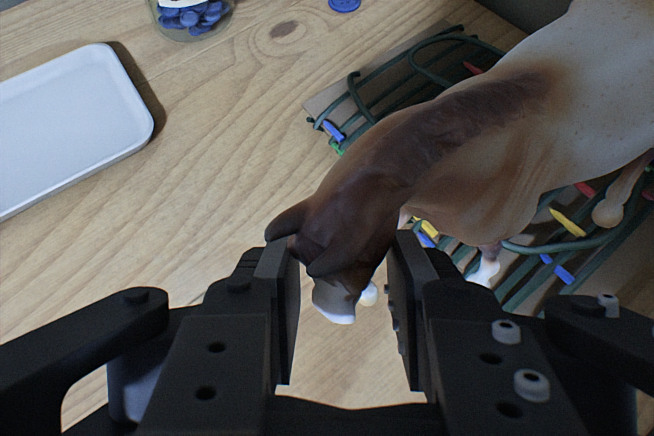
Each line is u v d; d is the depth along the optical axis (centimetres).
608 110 13.9
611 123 13.9
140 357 8.2
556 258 26.3
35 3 50.1
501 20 42.6
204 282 30.5
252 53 42.8
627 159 14.6
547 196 28.8
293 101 39.0
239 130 37.7
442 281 8.9
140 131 37.9
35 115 40.0
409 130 10.2
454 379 5.2
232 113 38.8
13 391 6.3
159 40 44.9
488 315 7.5
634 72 13.8
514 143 12.7
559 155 13.7
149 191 35.0
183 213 33.6
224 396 5.1
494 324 6.0
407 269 9.8
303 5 46.2
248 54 42.7
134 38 45.4
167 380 5.4
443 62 37.5
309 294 29.5
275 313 9.3
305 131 37.0
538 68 14.1
